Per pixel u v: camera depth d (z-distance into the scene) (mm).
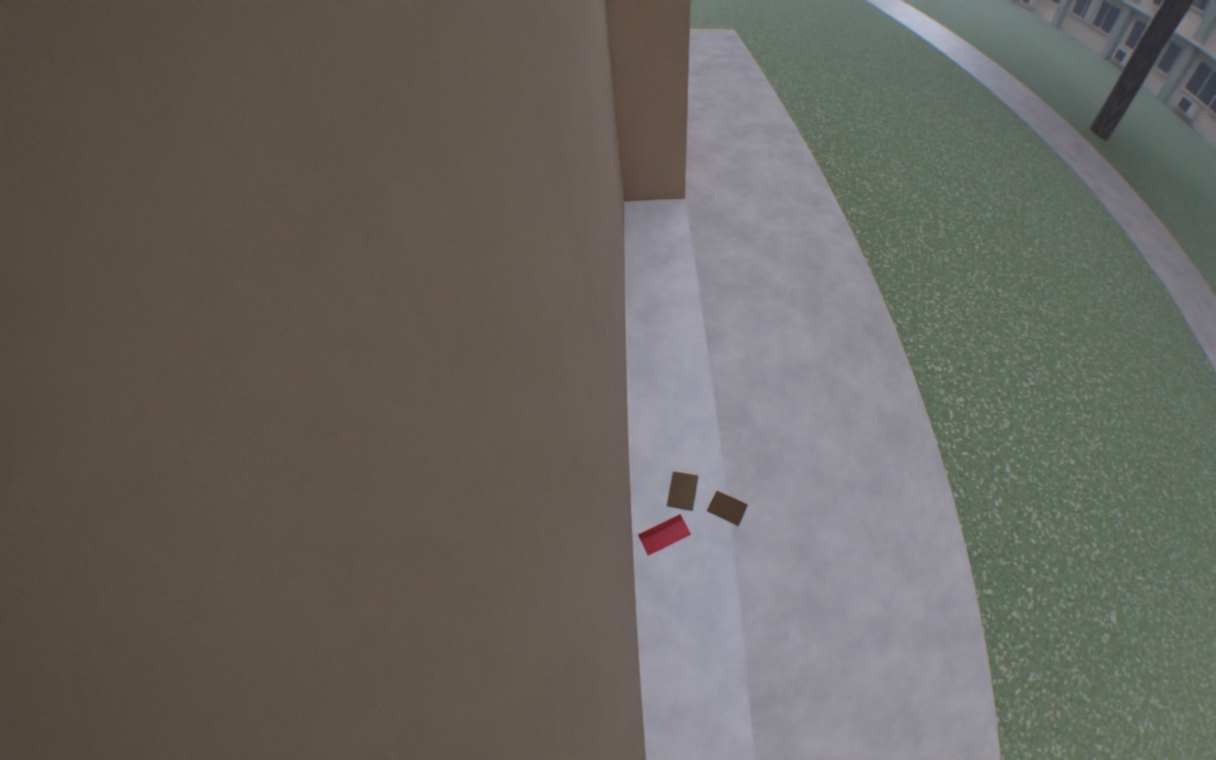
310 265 145
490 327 369
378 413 194
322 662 119
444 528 250
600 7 1477
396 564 189
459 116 291
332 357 160
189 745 50
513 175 440
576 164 884
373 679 146
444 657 214
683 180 2880
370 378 189
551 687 408
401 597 187
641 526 1854
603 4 1623
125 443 61
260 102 104
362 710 131
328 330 158
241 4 80
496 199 387
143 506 63
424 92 231
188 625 67
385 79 185
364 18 154
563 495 606
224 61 82
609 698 759
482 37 319
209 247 92
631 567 1634
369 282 190
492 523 332
